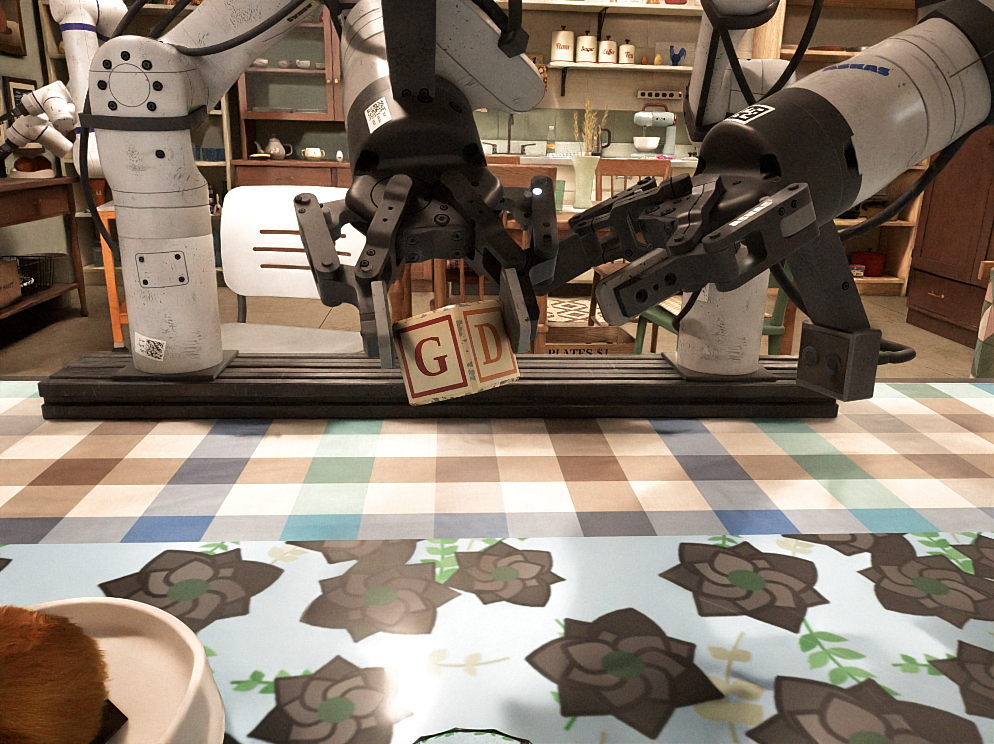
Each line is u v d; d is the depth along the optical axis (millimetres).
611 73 5257
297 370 847
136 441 747
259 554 550
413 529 592
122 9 3257
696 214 355
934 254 4320
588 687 424
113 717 369
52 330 3962
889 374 3555
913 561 562
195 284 796
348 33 471
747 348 845
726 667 443
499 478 685
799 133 376
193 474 678
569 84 5257
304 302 4774
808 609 501
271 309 4561
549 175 2195
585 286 5173
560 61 5044
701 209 354
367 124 404
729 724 399
